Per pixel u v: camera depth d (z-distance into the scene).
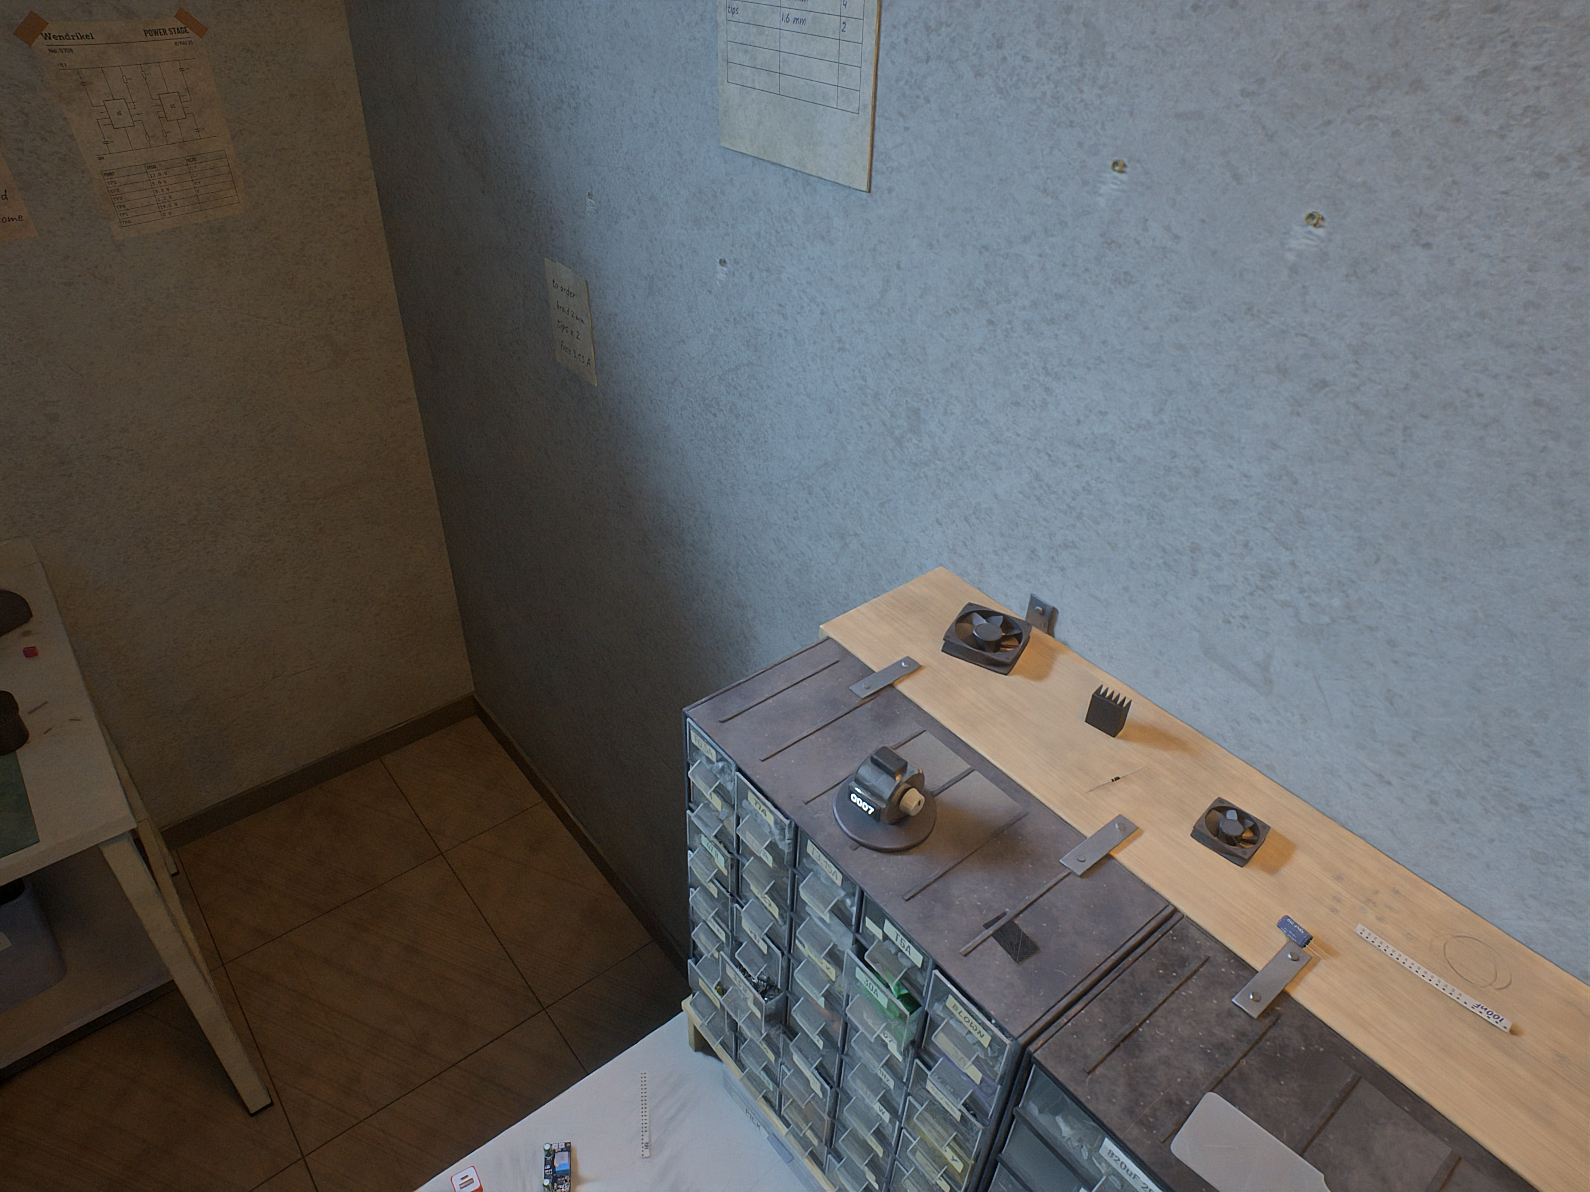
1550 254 0.508
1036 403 0.805
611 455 1.443
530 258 1.423
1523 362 0.533
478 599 2.214
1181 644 0.778
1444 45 0.512
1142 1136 0.540
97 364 1.657
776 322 1.032
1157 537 0.760
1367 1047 0.583
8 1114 1.740
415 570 2.243
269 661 2.123
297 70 1.639
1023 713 0.801
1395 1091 0.563
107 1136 1.705
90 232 1.564
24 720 1.409
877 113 0.829
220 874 2.132
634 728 1.752
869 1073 0.775
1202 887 0.673
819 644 0.860
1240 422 0.676
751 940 0.855
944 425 0.894
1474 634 0.603
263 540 1.990
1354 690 0.678
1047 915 0.652
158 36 1.500
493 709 2.440
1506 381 0.543
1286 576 0.689
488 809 2.302
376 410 2.010
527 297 1.475
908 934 0.639
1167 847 0.699
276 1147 1.693
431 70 1.462
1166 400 0.714
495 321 1.598
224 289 1.729
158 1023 1.859
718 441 1.202
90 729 1.400
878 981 0.712
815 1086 0.840
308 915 2.063
